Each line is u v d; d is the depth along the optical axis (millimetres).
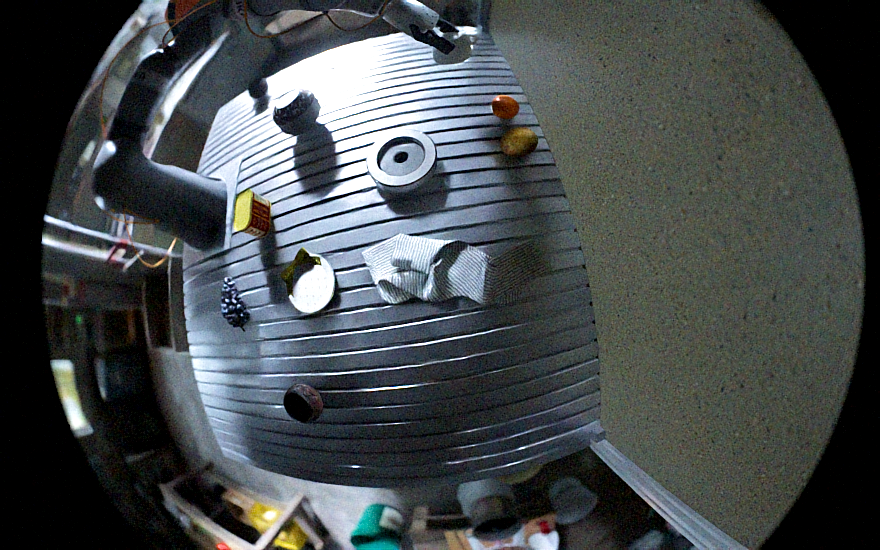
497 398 428
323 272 442
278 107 364
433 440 415
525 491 1085
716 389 140
